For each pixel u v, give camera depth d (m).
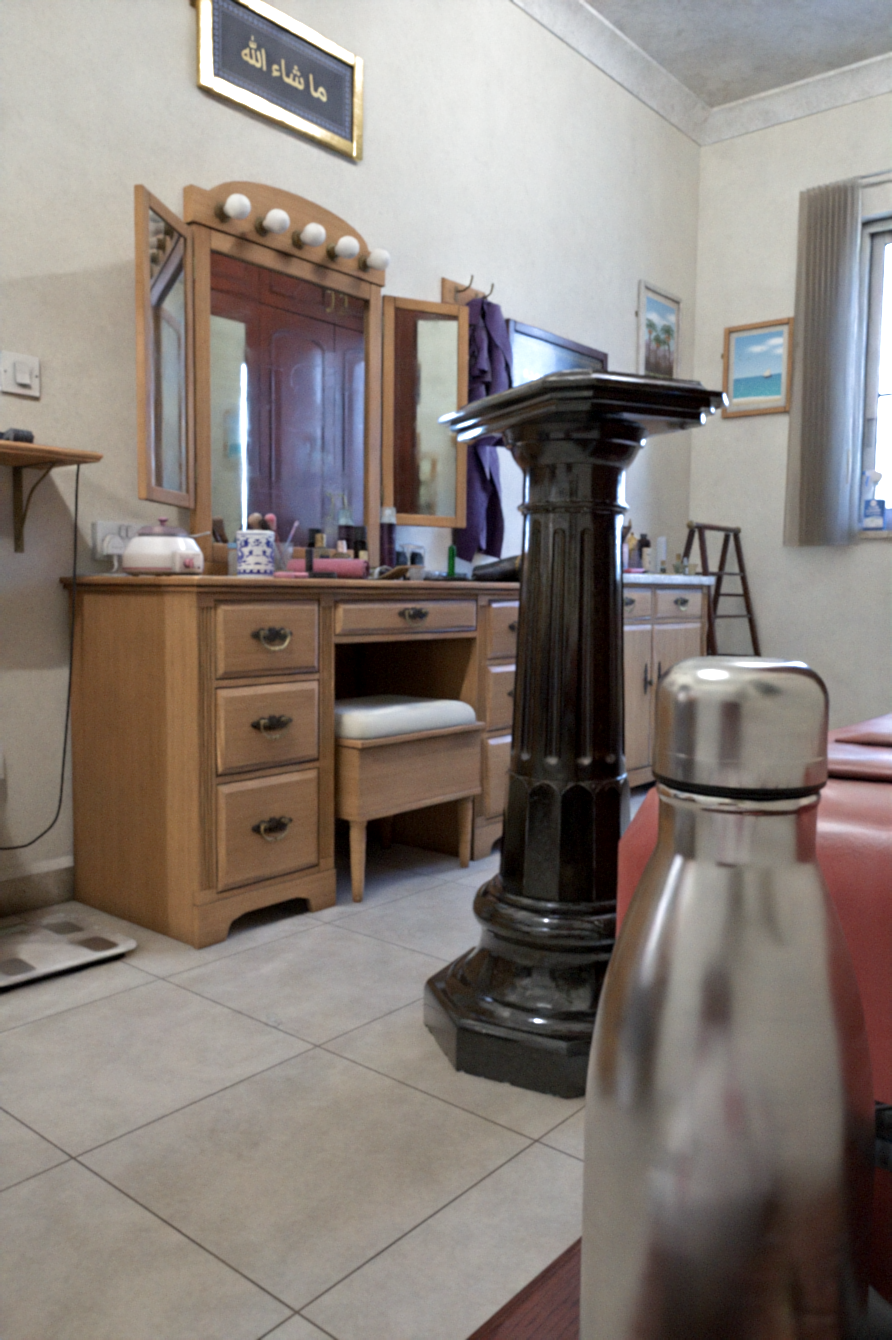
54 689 2.332
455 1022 1.569
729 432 4.554
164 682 2.100
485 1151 1.341
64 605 2.338
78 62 2.283
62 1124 1.395
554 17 3.613
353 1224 1.184
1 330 2.186
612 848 1.602
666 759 0.240
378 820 2.996
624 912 0.395
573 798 1.578
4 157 2.168
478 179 3.384
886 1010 0.322
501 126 3.460
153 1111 1.433
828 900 0.238
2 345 2.190
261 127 2.684
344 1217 1.197
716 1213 0.222
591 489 1.558
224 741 2.085
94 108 2.319
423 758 2.512
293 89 2.743
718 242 4.538
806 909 0.231
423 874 2.637
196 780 2.048
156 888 2.160
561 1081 1.480
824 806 0.354
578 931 1.544
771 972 0.225
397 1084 1.519
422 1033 1.694
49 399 2.279
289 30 2.709
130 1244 1.143
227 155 2.607
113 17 2.341
